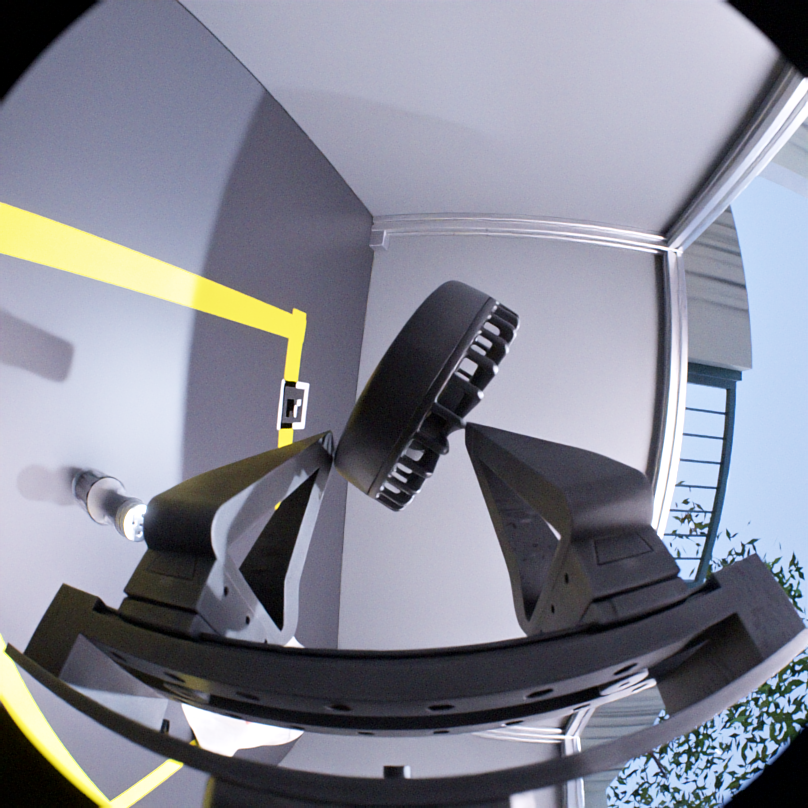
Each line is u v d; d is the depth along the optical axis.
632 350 0.642
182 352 0.338
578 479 0.062
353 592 0.804
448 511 0.744
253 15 0.204
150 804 0.158
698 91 0.213
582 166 0.460
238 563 0.450
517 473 0.081
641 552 0.051
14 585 0.133
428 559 0.753
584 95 0.305
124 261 0.243
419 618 0.756
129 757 0.177
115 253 0.231
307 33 0.248
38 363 0.175
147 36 0.147
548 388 0.692
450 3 0.204
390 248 0.792
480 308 0.109
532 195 0.587
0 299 0.130
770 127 0.173
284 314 0.514
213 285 0.366
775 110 0.148
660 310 0.622
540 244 0.697
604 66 0.244
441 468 0.750
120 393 0.264
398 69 0.318
